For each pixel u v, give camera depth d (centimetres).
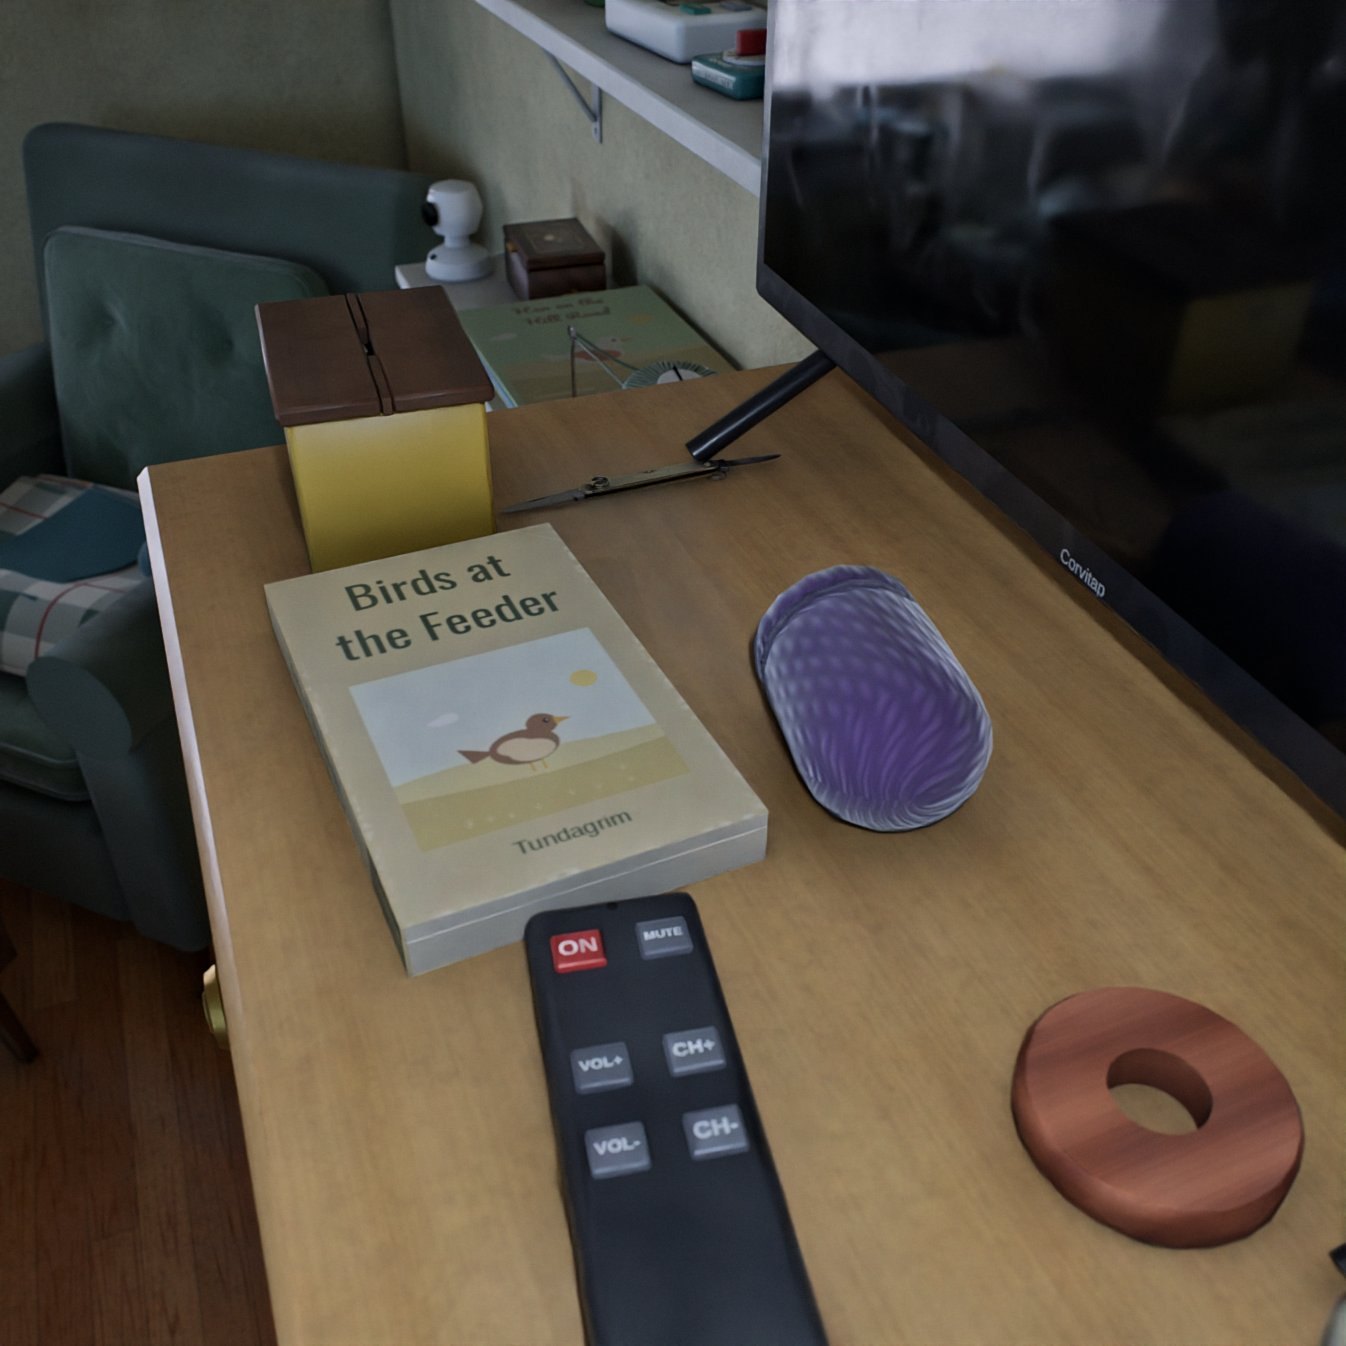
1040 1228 30.0
